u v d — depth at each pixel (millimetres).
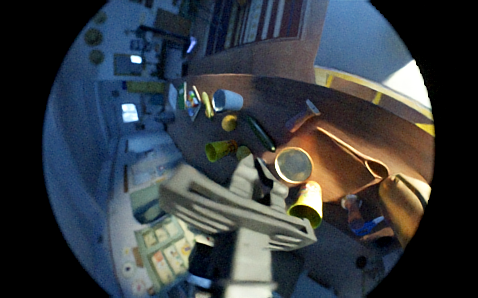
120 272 679
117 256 856
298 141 285
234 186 80
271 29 933
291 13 710
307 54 809
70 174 723
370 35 84
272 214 76
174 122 4167
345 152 203
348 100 175
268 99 318
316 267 1135
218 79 448
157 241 1285
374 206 155
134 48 1490
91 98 1705
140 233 1228
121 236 1162
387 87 100
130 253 1005
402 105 365
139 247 1024
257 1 859
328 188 245
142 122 4791
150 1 996
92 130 1966
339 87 719
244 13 1052
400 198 76
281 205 88
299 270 1107
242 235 57
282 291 836
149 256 1062
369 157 158
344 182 213
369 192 166
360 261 605
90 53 845
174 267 1114
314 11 564
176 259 1141
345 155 204
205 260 71
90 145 1789
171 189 51
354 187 194
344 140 201
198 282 987
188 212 65
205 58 1903
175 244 1467
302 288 968
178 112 899
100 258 663
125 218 1477
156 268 998
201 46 1912
